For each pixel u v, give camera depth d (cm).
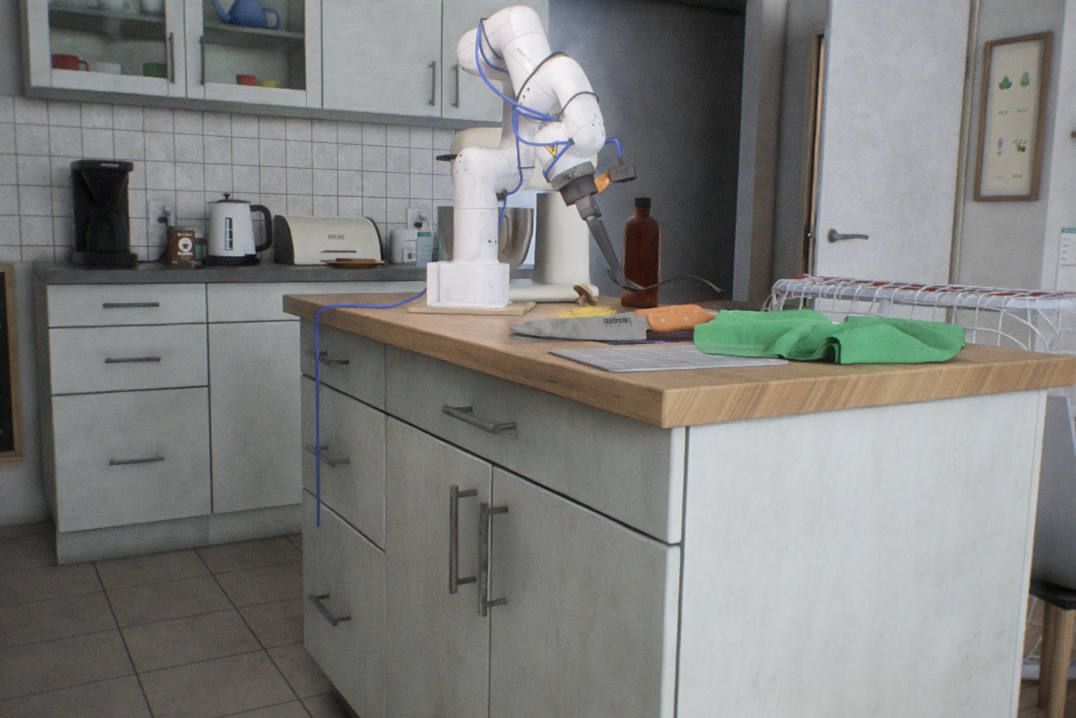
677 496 101.8
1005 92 385.9
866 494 116.0
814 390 106.7
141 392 303.8
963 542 126.3
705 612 105.7
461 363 135.8
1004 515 129.9
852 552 116.1
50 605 273.6
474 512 141.6
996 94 389.3
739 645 108.8
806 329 122.9
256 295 317.5
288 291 322.5
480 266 175.0
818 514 112.4
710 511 104.1
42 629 257.7
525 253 204.0
